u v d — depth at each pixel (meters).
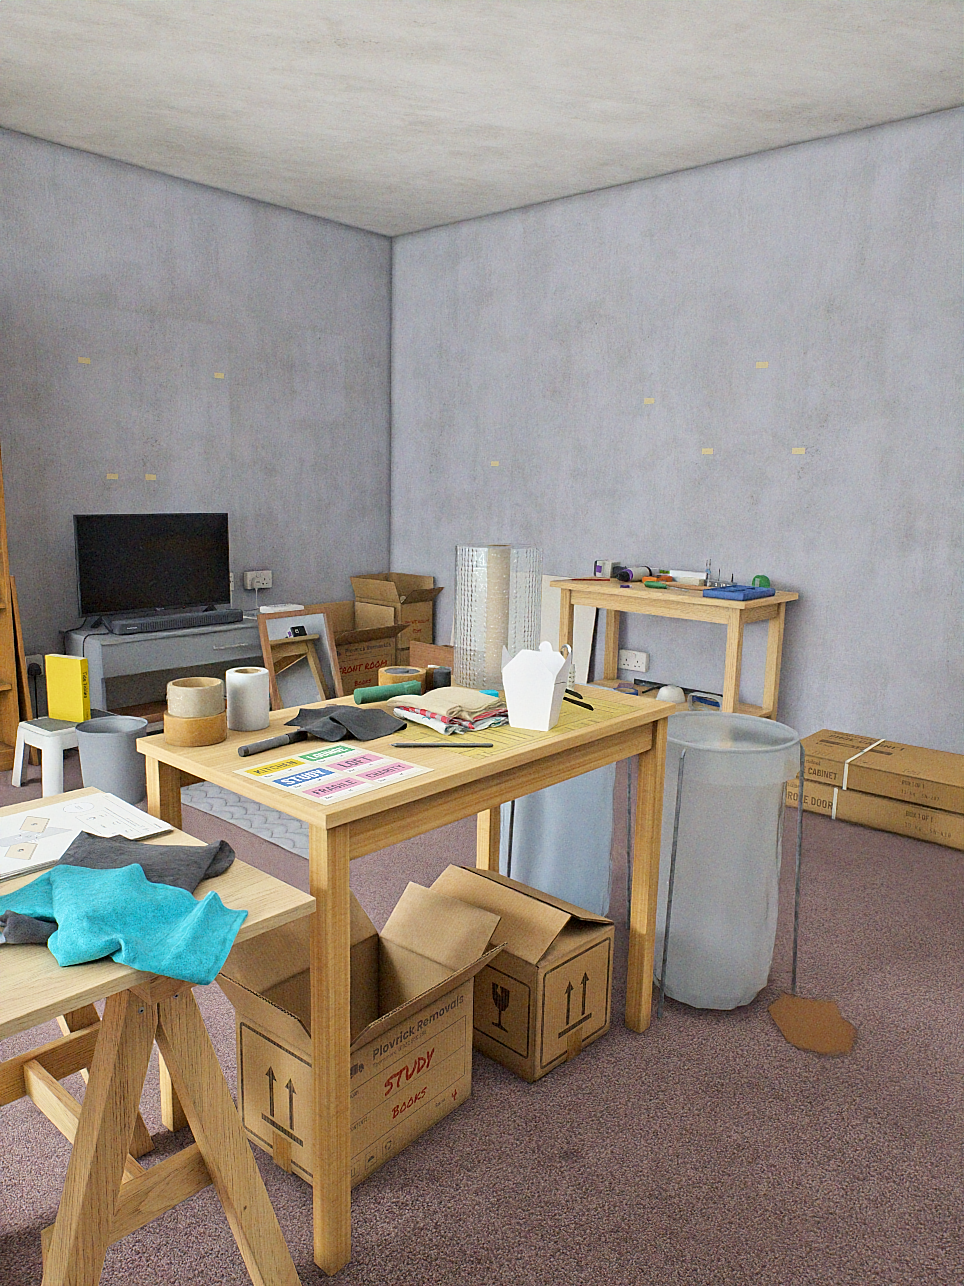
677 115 3.280
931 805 3.042
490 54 2.842
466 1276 1.361
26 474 3.779
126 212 3.939
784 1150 1.634
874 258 3.392
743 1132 1.677
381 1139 1.562
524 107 3.239
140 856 1.193
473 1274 1.365
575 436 4.372
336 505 4.992
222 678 4.513
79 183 3.781
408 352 5.044
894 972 2.244
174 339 4.177
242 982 1.633
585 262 4.222
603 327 4.199
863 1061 1.893
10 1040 1.901
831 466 3.585
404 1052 1.580
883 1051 1.928
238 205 4.323
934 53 2.773
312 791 1.297
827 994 2.140
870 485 3.495
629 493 4.209
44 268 3.724
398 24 2.667
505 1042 1.833
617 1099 1.759
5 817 1.377
